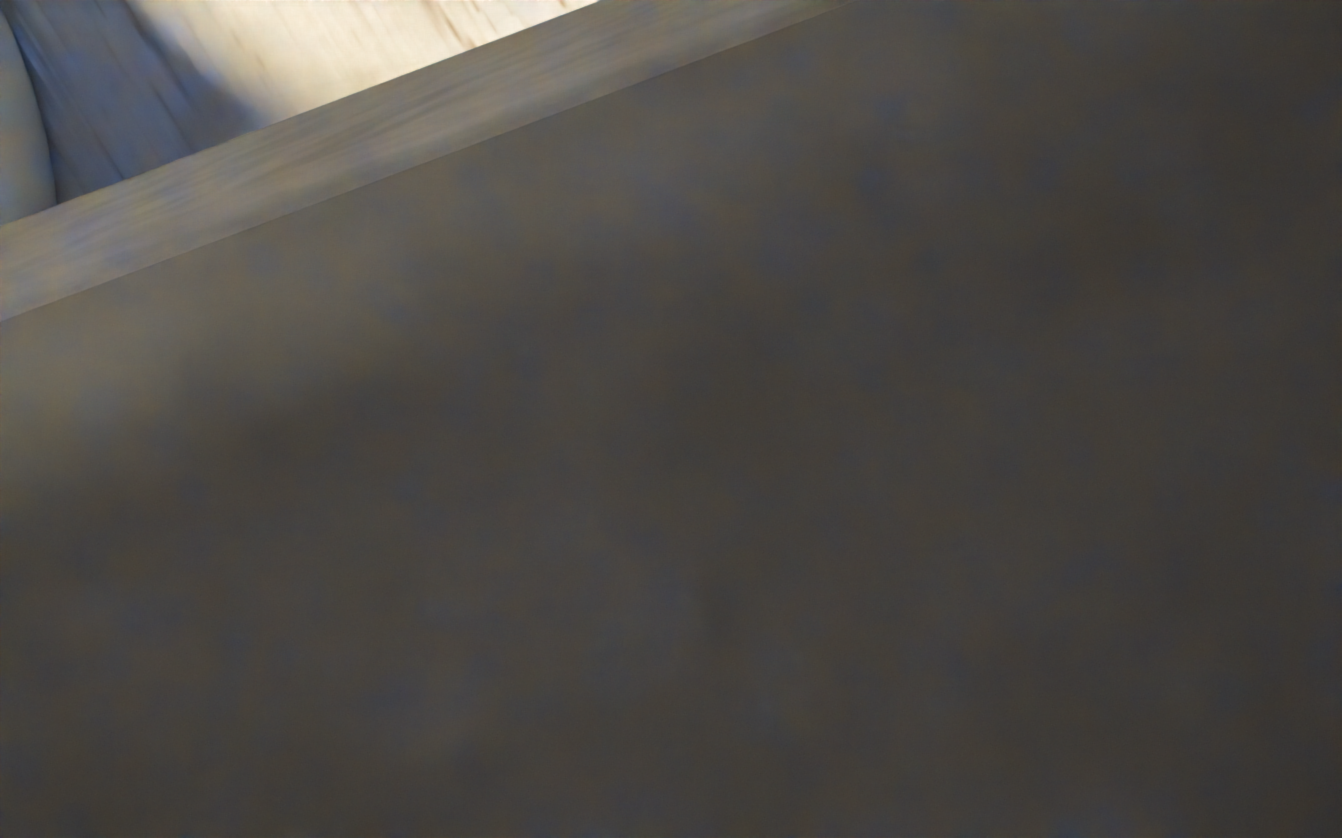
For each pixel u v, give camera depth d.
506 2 0.230
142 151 0.240
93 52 0.239
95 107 0.240
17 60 0.238
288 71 0.236
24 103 0.237
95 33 0.238
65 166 0.242
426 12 0.232
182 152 0.240
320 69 0.235
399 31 0.233
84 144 0.241
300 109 0.236
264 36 0.235
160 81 0.238
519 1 0.230
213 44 0.236
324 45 0.234
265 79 0.236
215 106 0.238
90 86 0.240
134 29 0.238
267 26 0.235
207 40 0.236
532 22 0.230
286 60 0.235
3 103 0.234
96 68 0.239
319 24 0.234
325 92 0.235
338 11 0.233
